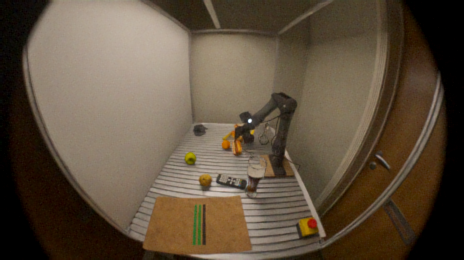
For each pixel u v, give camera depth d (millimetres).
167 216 438
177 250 316
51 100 115
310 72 1008
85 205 291
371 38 302
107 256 293
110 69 293
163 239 344
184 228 401
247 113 841
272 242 353
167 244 330
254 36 985
